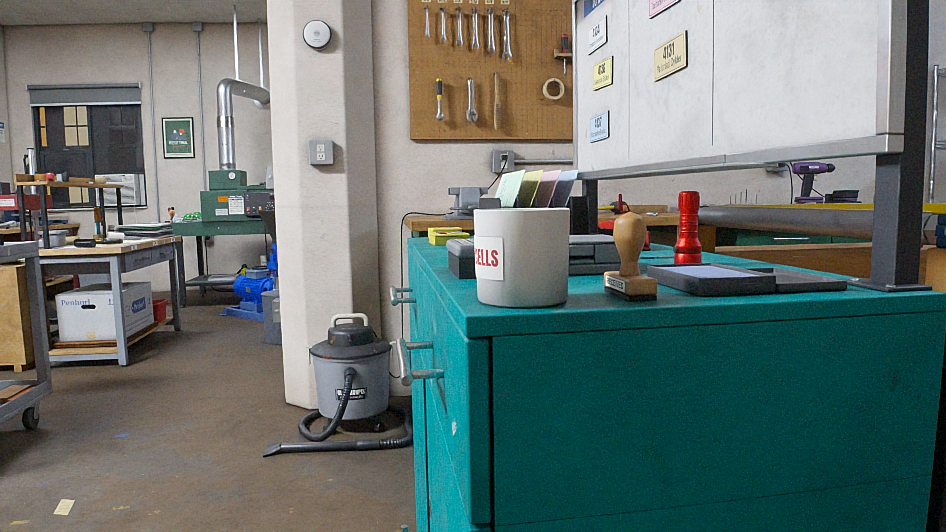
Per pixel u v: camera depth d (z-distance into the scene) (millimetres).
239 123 6971
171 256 4695
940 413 595
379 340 2734
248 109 6969
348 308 2929
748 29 726
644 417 487
